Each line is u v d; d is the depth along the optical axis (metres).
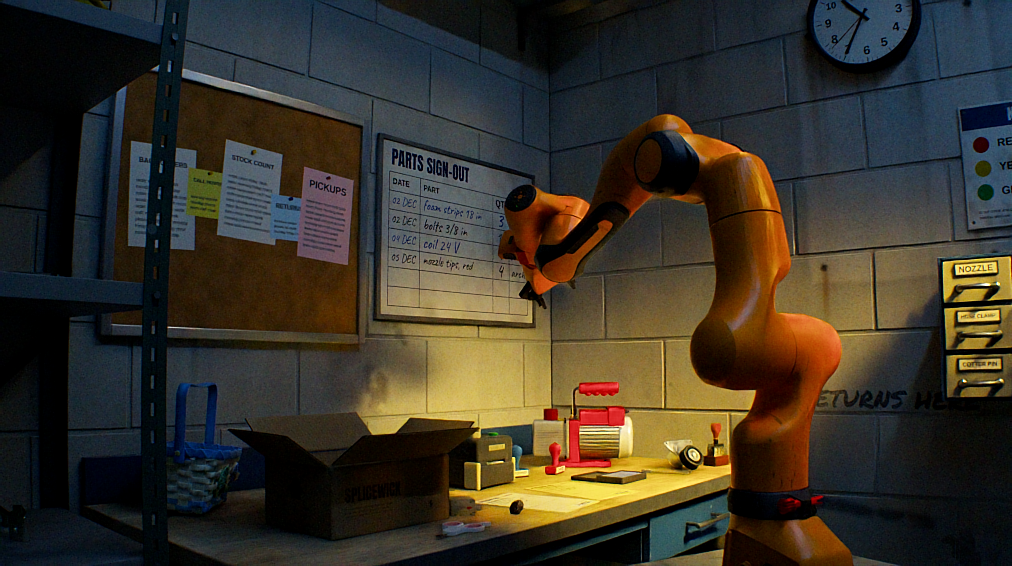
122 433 1.447
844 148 1.960
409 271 2.058
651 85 2.346
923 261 1.817
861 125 1.935
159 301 1.061
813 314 1.990
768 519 1.034
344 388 1.882
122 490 1.413
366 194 1.941
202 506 1.315
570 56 2.549
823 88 2.003
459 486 1.740
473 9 2.325
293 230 1.775
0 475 1.253
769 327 1.052
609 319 2.390
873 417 1.871
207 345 1.606
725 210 1.130
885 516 1.829
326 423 1.458
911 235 1.840
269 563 1.021
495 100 2.380
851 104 1.953
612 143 2.424
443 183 2.174
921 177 1.830
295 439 1.371
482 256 2.281
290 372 1.765
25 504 1.283
